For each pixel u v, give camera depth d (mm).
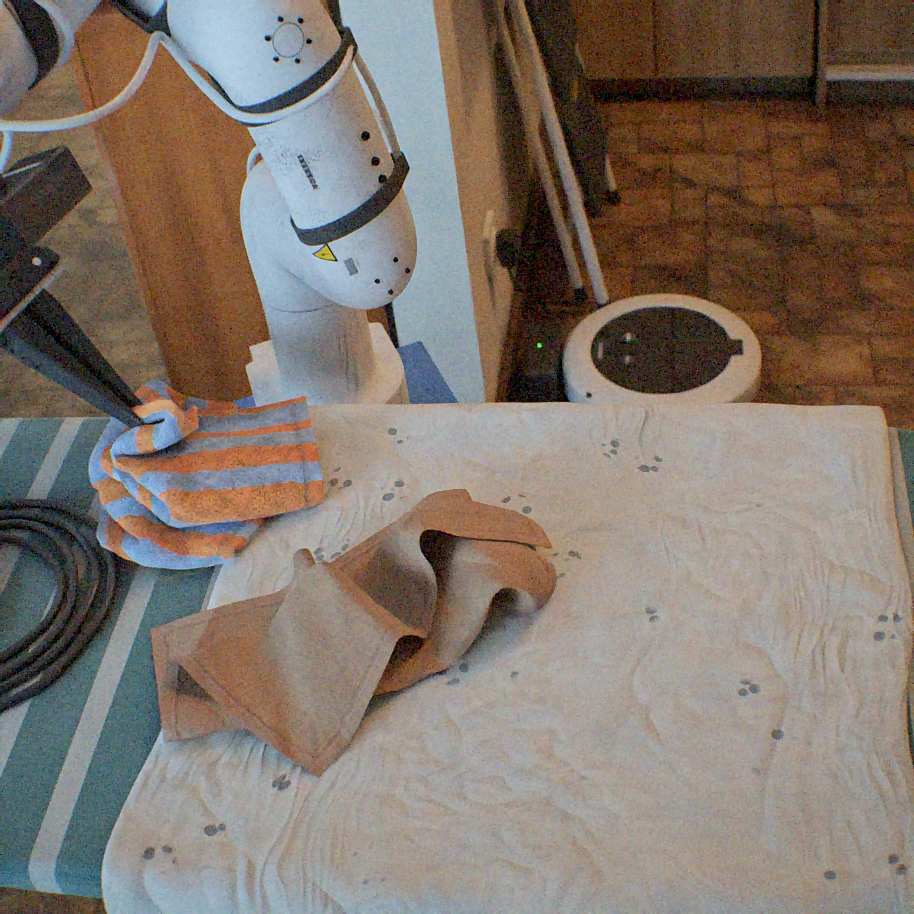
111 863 652
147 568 816
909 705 679
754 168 2760
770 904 599
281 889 635
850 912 593
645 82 3027
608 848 636
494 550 746
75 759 712
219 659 735
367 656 709
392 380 1115
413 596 759
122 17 1739
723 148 2833
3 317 809
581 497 818
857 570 748
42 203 735
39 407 2425
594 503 813
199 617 775
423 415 883
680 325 2249
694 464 827
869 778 646
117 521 833
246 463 832
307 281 957
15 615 797
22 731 730
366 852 648
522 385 2214
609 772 670
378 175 876
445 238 1900
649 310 2296
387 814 665
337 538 815
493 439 863
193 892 641
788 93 2989
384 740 700
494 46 2197
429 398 1210
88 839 673
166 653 757
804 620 727
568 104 2285
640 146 2872
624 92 3051
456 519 772
